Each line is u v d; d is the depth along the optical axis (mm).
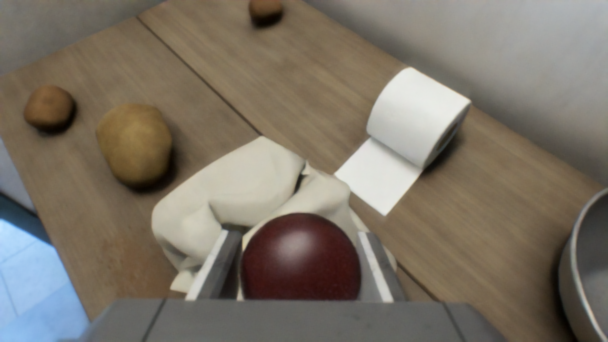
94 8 563
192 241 258
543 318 300
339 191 274
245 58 504
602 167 382
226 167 313
